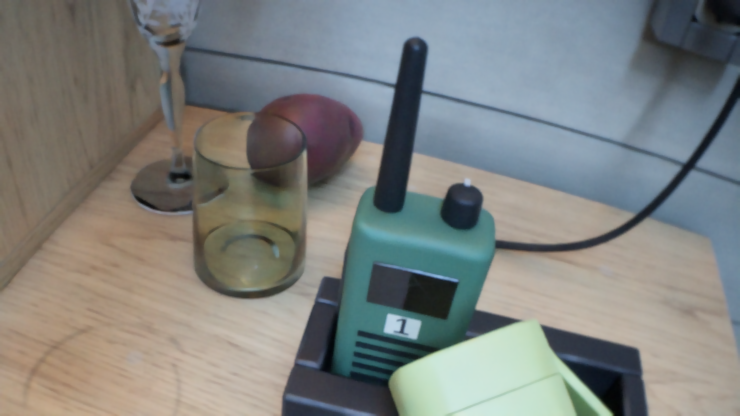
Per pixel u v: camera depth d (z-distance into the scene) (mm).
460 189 224
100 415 318
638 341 371
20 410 317
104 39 397
